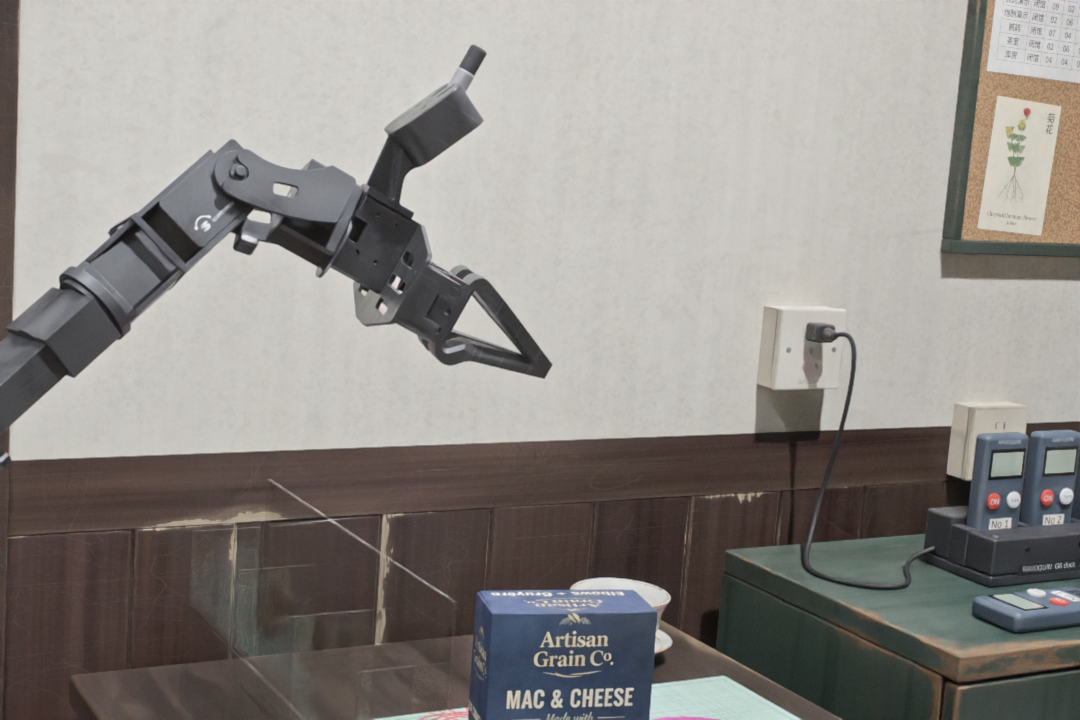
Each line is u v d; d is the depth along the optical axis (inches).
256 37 55.07
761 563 64.91
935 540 66.31
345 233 35.65
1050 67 72.27
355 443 59.38
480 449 61.97
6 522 53.59
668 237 64.52
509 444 62.55
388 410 59.81
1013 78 71.35
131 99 53.39
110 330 33.11
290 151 56.33
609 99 62.16
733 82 64.79
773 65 65.60
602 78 61.86
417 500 61.02
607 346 63.98
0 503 53.39
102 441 54.81
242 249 36.62
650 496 66.19
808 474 70.05
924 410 72.70
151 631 56.79
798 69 66.23
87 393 54.30
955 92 70.49
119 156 53.51
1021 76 71.56
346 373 58.74
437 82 58.58
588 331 63.44
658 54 62.89
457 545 62.21
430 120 35.38
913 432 72.60
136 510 55.79
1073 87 73.19
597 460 64.64
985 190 71.61
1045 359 75.85
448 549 62.05
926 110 69.86
